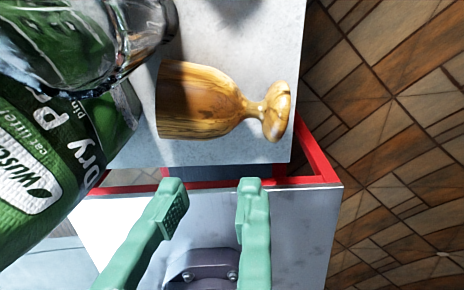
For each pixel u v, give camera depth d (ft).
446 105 3.625
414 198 4.531
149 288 2.069
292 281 2.013
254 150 1.353
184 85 0.885
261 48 1.079
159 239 0.556
